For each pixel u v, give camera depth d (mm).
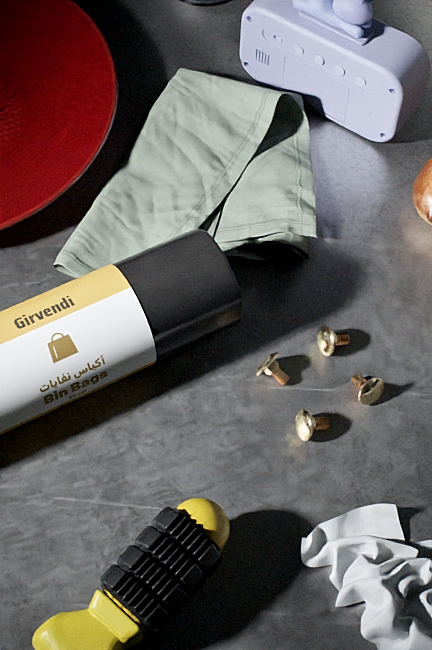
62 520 770
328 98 921
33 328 765
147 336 780
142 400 815
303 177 900
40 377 760
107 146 930
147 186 898
